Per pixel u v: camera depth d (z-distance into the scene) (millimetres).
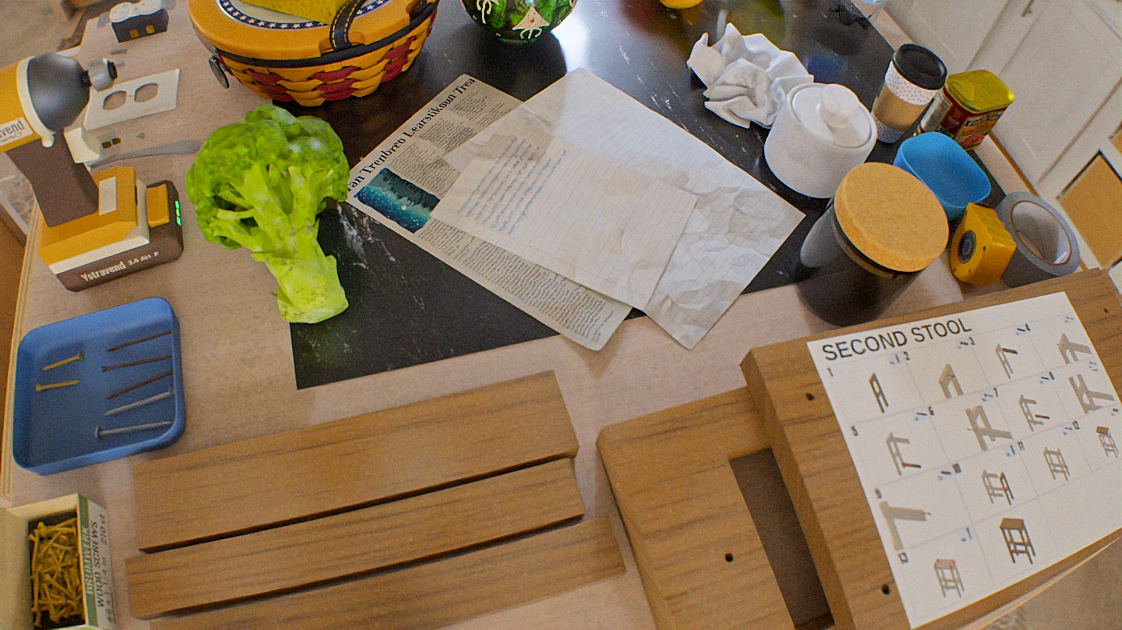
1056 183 1713
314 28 592
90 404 496
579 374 541
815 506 406
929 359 466
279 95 651
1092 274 526
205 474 456
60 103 405
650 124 687
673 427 457
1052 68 1605
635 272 589
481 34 752
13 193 1738
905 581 381
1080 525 401
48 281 553
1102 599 1302
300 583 424
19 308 558
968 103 642
